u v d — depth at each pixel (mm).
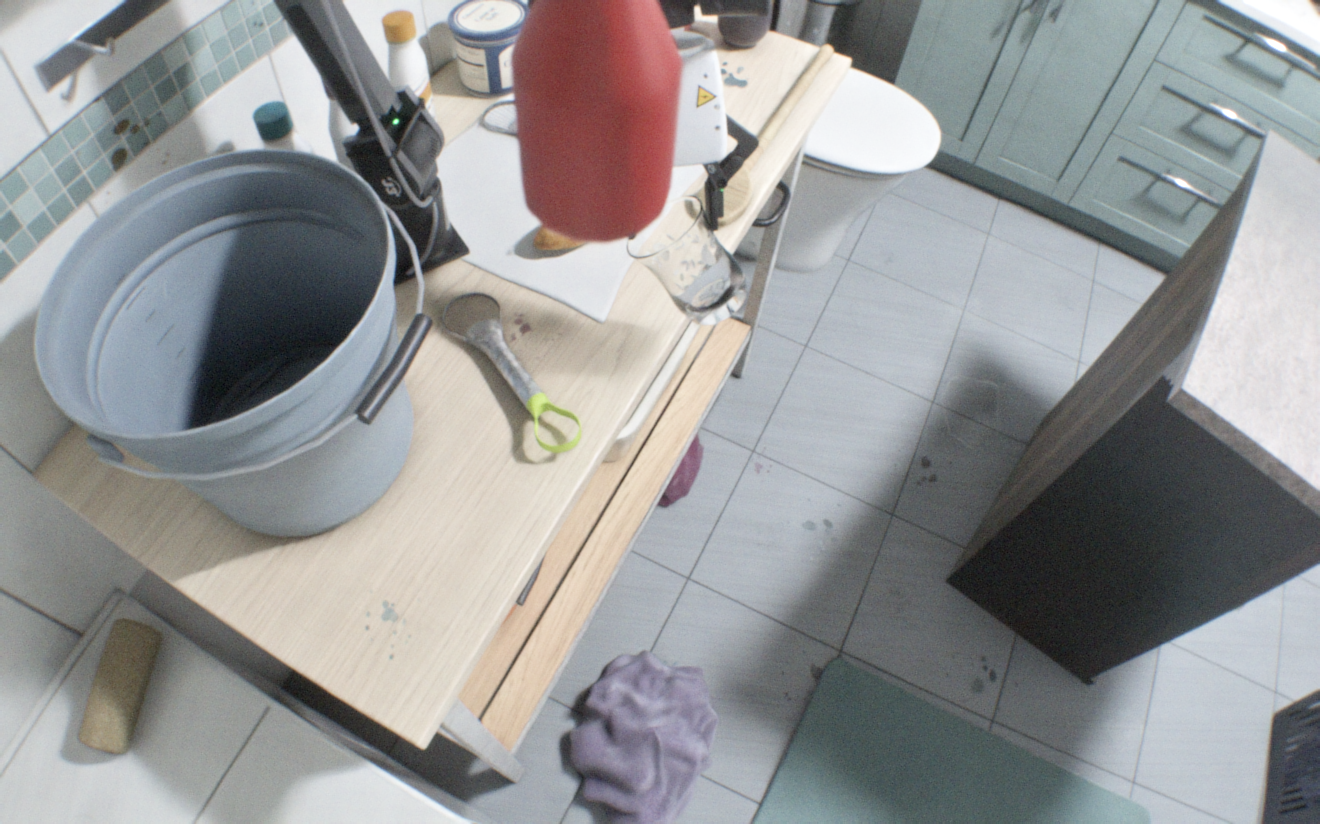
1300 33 1350
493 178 892
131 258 546
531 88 90
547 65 88
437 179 761
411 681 594
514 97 95
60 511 710
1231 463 898
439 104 962
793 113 1001
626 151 97
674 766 1268
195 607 1014
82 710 755
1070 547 1223
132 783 724
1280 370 803
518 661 1212
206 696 783
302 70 781
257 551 637
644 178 102
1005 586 1420
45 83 507
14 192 526
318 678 588
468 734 824
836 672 1429
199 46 639
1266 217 957
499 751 1024
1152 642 1231
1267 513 902
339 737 905
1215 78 1562
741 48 1070
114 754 736
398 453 662
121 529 634
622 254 840
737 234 873
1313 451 746
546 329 782
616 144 95
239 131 740
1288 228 951
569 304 799
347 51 557
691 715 1328
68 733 739
